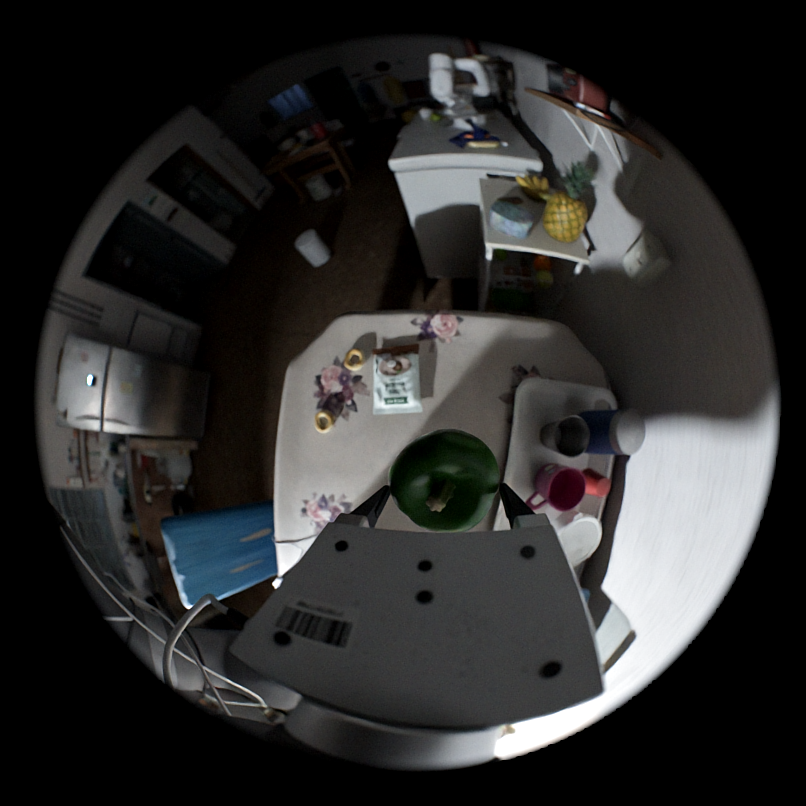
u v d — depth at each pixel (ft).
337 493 1.742
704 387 0.419
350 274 5.170
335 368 1.879
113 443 2.812
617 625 0.451
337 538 0.301
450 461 0.441
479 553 0.247
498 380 1.563
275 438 5.087
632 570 0.639
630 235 0.795
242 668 0.308
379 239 5.144
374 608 0.179
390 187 5.469
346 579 0.222
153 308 4.289
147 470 4.264
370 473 1.699
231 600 5.158
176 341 5.750
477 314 1.610
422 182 2.061
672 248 0.429
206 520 1.601
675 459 0.607
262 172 4.034
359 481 1.711
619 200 0.717
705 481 0.332
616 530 0.985
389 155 5.968
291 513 1.818
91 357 1.434
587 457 1.321
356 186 5.895
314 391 1.902
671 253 0.457
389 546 0.282
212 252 6.138
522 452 1.455
